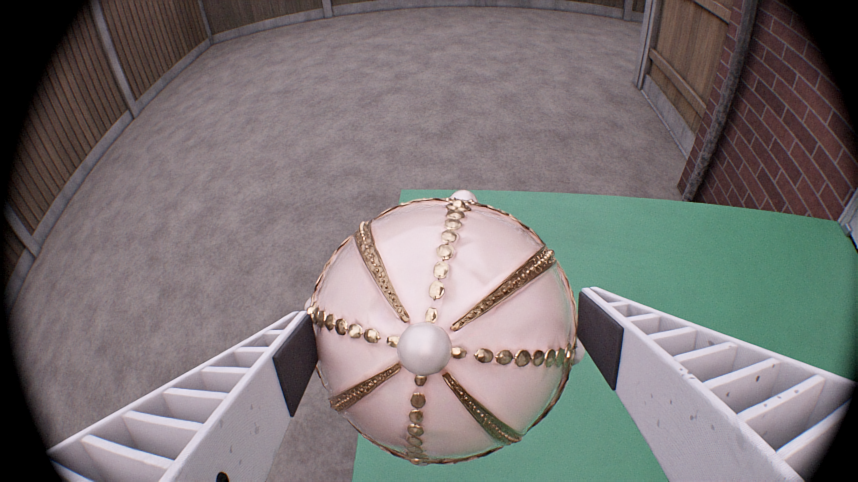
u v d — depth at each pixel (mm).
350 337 83
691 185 1670
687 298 585
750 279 594
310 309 104
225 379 66
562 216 719
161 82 3570
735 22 1090
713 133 1408
